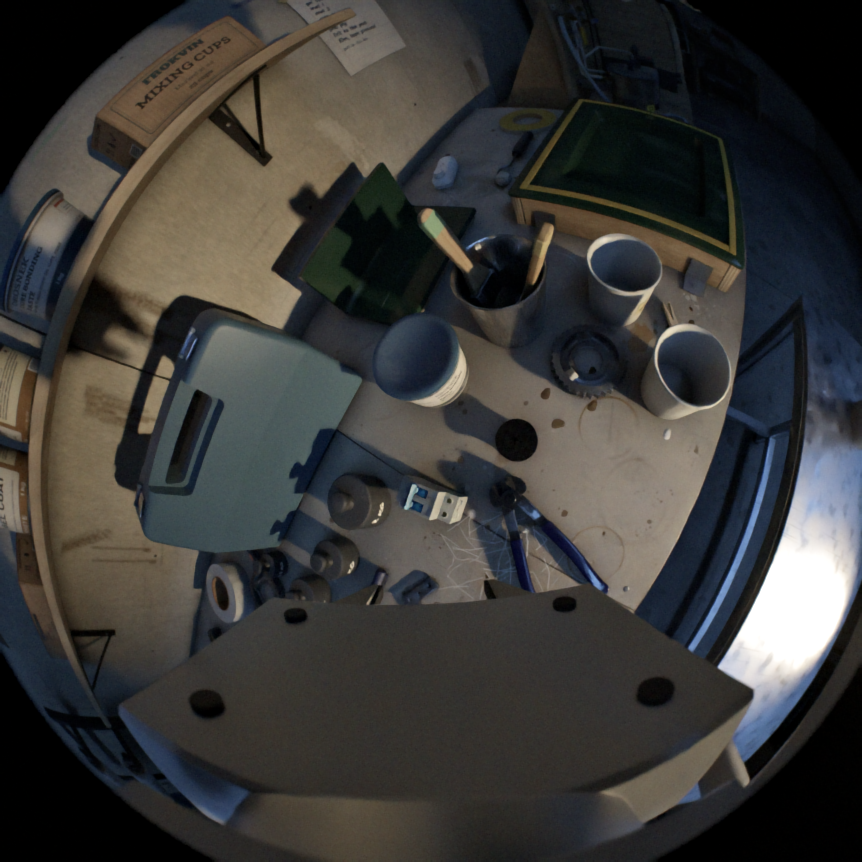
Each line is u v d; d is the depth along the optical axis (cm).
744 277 28.9
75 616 24.6
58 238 8.6
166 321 35.8
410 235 50.8
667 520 29.9
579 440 36.3
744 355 52.8
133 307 29.8
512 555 36.5
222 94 12.8
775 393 79.1
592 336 37.1
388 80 38.9
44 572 11.8
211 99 12.3
